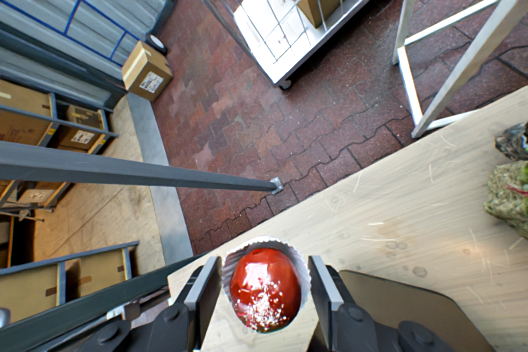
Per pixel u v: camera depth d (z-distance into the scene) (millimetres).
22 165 348
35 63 1988
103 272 1694
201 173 696
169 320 73
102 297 392
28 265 1395
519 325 163
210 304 98
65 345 436
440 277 185
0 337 302
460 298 178
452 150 190
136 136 2231
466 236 180
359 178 226
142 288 447
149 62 1777
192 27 1895
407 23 749
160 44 2031
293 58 1085
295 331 246
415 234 196
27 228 3777
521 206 142
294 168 1183
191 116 1775
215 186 765
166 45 2106
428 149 198
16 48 1822
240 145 1432
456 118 739
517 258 166
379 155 958
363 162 989
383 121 967
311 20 1011
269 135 1308
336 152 1063
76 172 404
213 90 1654
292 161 1195
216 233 1459
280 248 131
